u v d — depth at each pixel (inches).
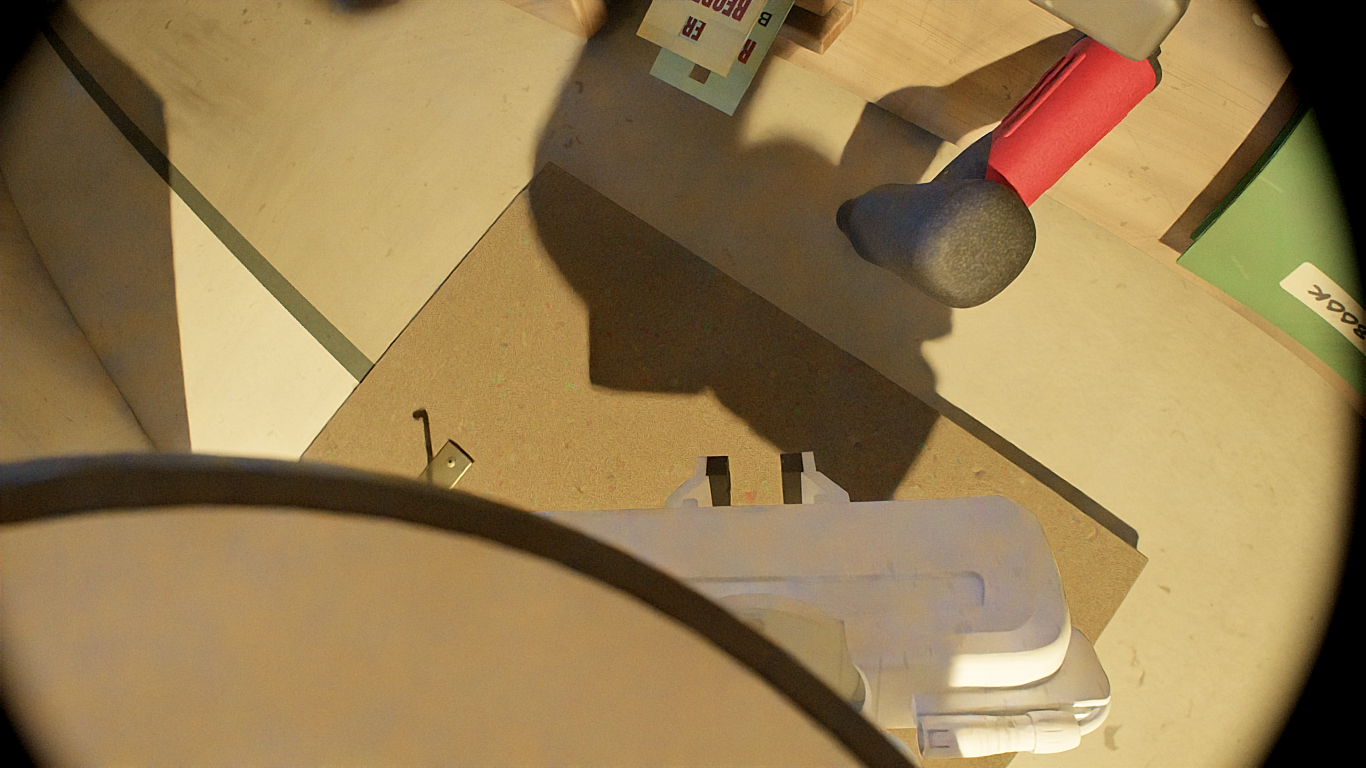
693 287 16.02
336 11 23.04
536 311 16.79
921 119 15.69
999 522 8.22
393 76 21.24
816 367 14.82
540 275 17.06
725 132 17.76
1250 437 12.83
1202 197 11.46
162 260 21.48
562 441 15.66
